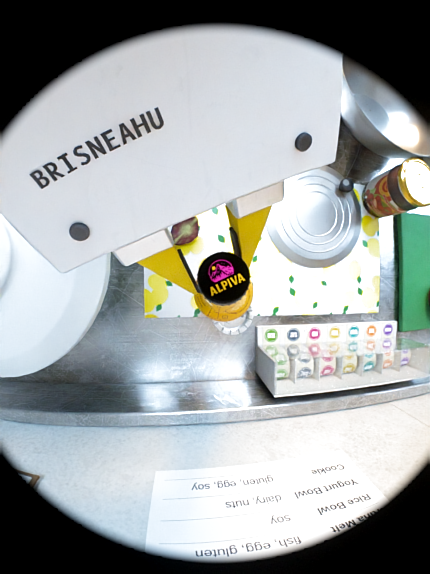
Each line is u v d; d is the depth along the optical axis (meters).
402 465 0.214
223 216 0.405
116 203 0.068
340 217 0.426
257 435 0.296
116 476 0.219
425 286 0.452
